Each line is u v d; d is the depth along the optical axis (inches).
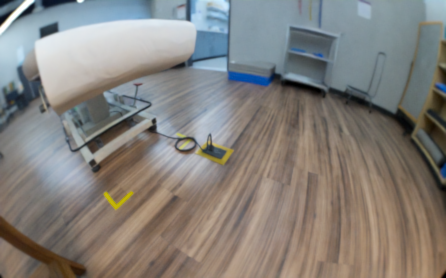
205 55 148.35
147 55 14.23
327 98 64.02
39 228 7.79
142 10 259.52
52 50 4.83
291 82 83.65
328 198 19.57
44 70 4.80
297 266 11.50
